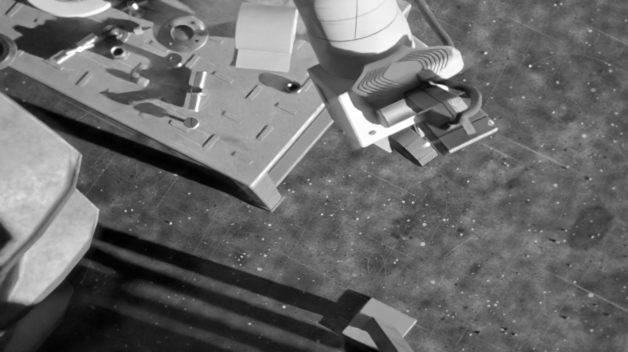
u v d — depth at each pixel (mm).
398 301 1628
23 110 841
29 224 849
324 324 1623
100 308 1628
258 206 1652
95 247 1643
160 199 1654
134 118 1167
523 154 1663
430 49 806
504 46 1690
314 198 1653
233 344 1619
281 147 1162
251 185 1156
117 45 1180
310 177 1659
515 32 1693
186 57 1178
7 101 833
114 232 1646
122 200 1654
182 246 1643
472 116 766
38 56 1179
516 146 1665
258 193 1271
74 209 1082
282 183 1657
